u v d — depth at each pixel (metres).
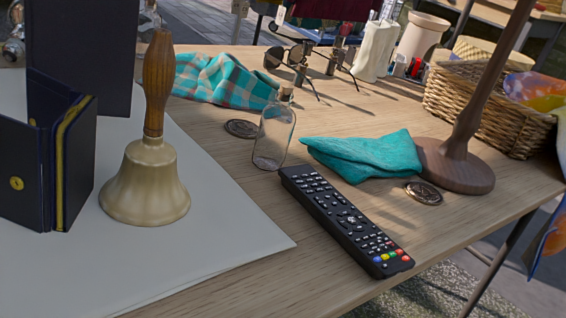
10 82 0.543
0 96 0.511
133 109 0.559
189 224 0.400
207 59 0.726
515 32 0.536
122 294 0.317
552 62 3.165
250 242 0.398
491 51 1.107
